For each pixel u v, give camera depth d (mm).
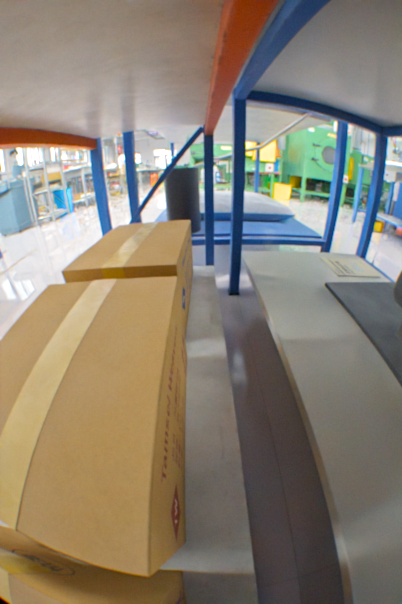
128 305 273
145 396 163
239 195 652
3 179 4440
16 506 58
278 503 271
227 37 82
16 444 102
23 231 2584
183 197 808
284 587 110
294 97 457
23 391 147
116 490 95
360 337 401
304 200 3838
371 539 91
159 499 109
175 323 290
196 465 262
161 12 60
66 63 98
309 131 2761
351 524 122
